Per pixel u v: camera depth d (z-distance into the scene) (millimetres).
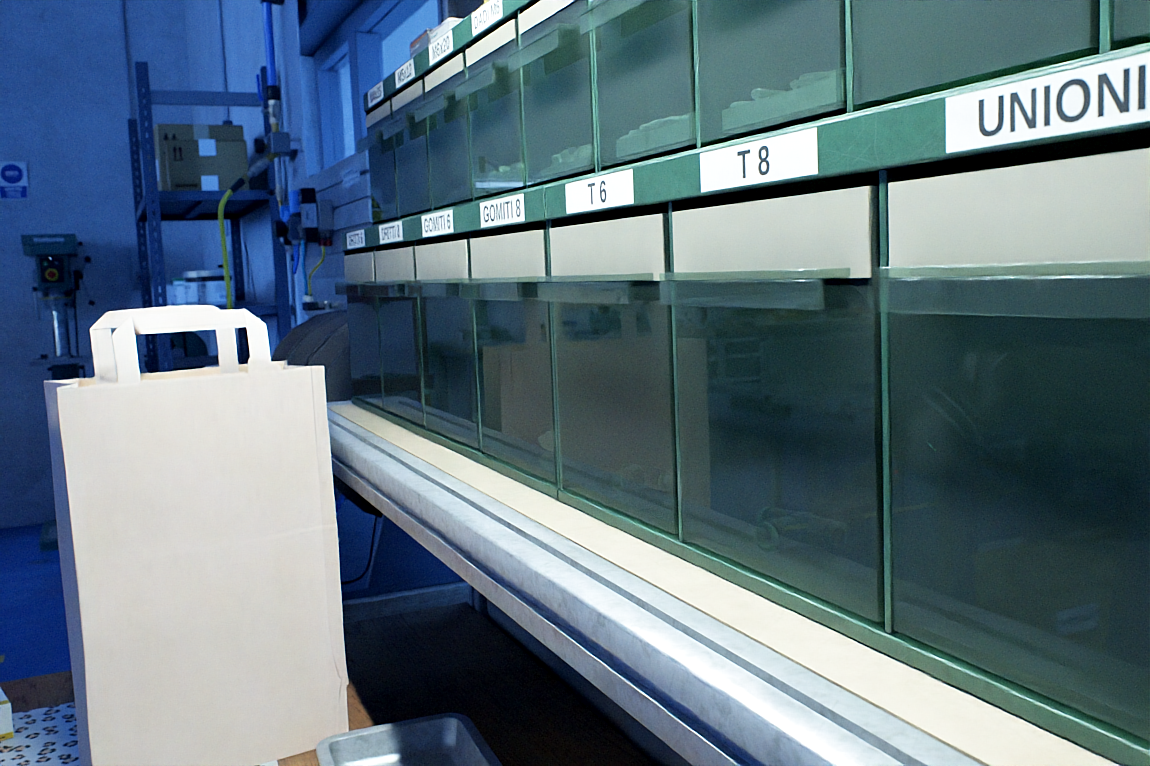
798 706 363
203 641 925
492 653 1211
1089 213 306
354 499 1472
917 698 365
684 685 404
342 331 1594
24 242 5370
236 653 941
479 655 1206
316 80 3188
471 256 821
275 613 957
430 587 1476
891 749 332
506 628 1307
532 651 1228
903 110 372
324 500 975
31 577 4924
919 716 351
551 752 957
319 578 976
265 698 957
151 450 888
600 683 478
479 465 839
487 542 611
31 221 5918
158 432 891
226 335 1023
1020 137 326
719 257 491
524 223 716
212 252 5740
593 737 984
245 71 3984
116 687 890
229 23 4305
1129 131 294
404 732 957
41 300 5968
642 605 486
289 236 2498
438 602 1471
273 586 954
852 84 455
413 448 935
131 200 6119
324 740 933
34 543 5583
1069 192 312
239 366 1029
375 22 2603
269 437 943
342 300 2355
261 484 942
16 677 3656
